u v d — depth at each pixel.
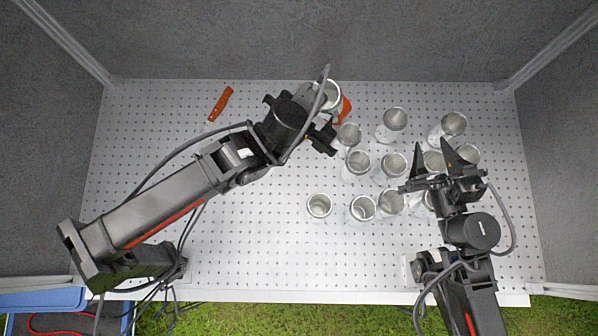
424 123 0.972
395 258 0.871
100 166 0.941
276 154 0.536
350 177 0.860
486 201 0.910
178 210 0.461
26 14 0.715
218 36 0.821
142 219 0.446
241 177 0.488
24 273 0.724
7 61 0.675
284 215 0.902
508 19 0.749
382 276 0.859
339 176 0.930
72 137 0.871
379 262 0.869
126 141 0.961
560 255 0.812
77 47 0.852
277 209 0.907
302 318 1.592
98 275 0.425
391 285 0.854
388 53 0.876
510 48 0.848
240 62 0.925
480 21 0.756
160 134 0.966
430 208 0.797
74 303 1.267
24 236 0.723
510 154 0.945
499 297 0.848
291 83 1.010
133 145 0.958
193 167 0.476
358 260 0.870
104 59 0.922
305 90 0.537
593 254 0.721
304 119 0.503
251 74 0.983
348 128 0.897
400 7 0.719
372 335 1.580
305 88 0.536
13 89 0.690
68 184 0.859
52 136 0.801
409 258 0.858
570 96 0.788
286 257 0.873
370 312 1.607
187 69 0.963
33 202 0.746
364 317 1.601
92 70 0.933
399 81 1.008
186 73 0.984
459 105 0.986
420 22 0.762
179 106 0.990
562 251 0.806
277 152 0.528
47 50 0.781
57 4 0.726
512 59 0.893
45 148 0.779
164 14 0.750
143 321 1.601
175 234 0.890
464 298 0.596
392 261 0.869
